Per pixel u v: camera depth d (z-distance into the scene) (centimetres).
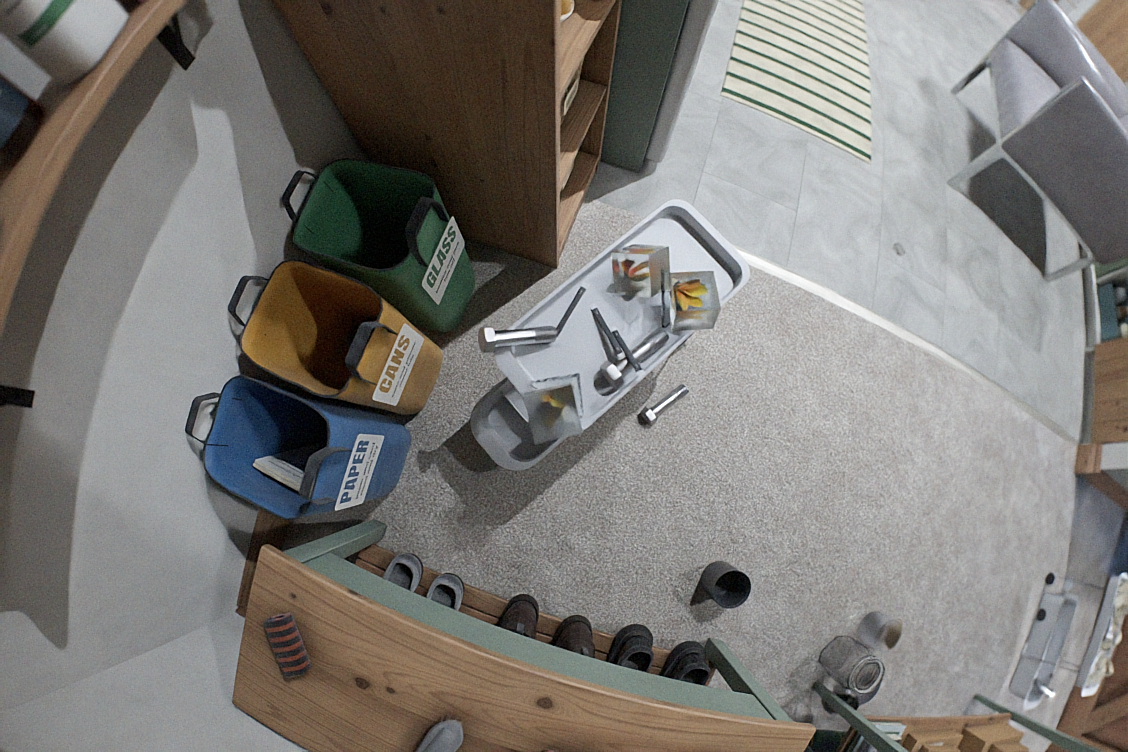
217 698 56.0
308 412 95.7
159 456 55.7
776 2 128.6
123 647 48.2
